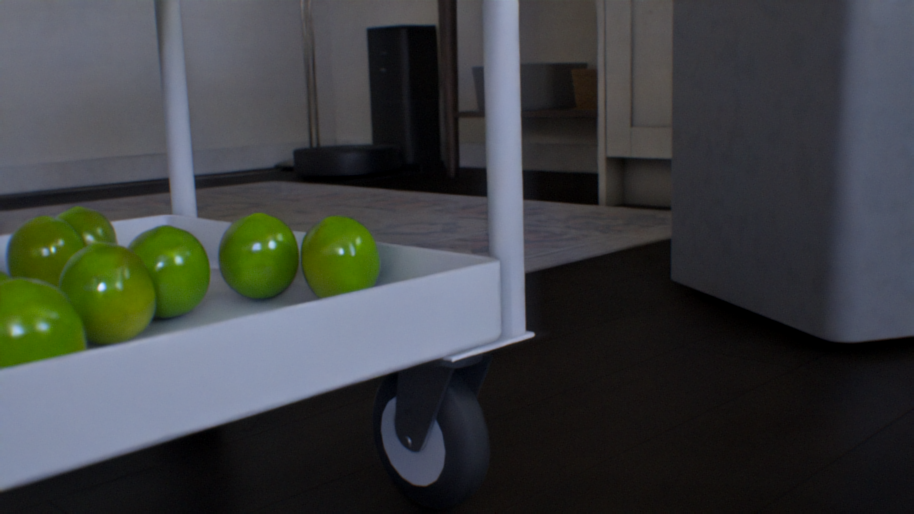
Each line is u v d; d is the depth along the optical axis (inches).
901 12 36.29
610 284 53.45
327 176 122.83
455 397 24.51
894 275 38.12
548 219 77.99
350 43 145.51
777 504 25.48
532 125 123.07
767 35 40.88
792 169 39.90
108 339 22.53
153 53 128.50
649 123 81.71
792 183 39.98
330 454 30.06
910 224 37.92
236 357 18.68
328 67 148.73
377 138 129.29
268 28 140.53
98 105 123.97
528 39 121.45
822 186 38.06
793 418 31.76
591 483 27.21
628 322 45.00
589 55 115.31
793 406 32.90
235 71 137.43
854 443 29.45
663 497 26.14
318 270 25.62
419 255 25.93
